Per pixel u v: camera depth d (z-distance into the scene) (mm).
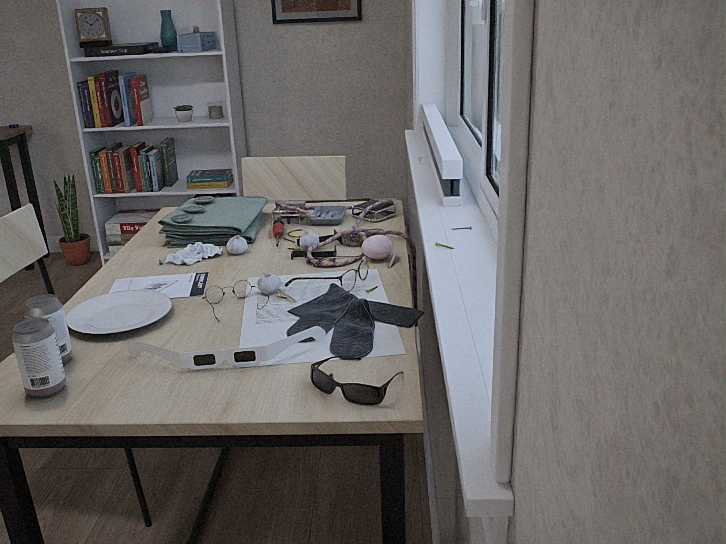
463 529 1146
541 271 519
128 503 2020
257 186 2539
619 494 348
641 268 312
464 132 2078
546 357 508
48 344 1114
